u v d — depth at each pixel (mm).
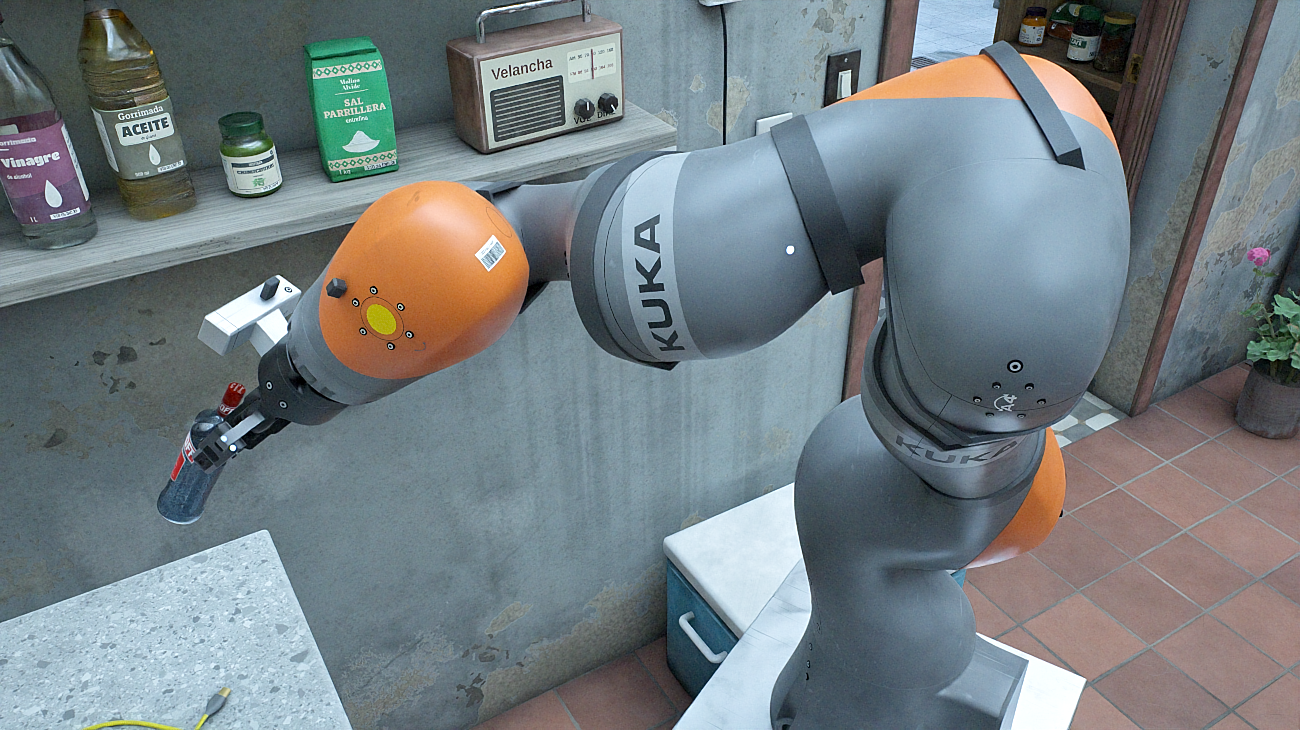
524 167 1335
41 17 1165
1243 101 2511
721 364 2022
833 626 1030
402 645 1938
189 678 1150
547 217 765
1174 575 2495
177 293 1397
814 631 1085
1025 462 819
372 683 1946
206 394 1489
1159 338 2870
